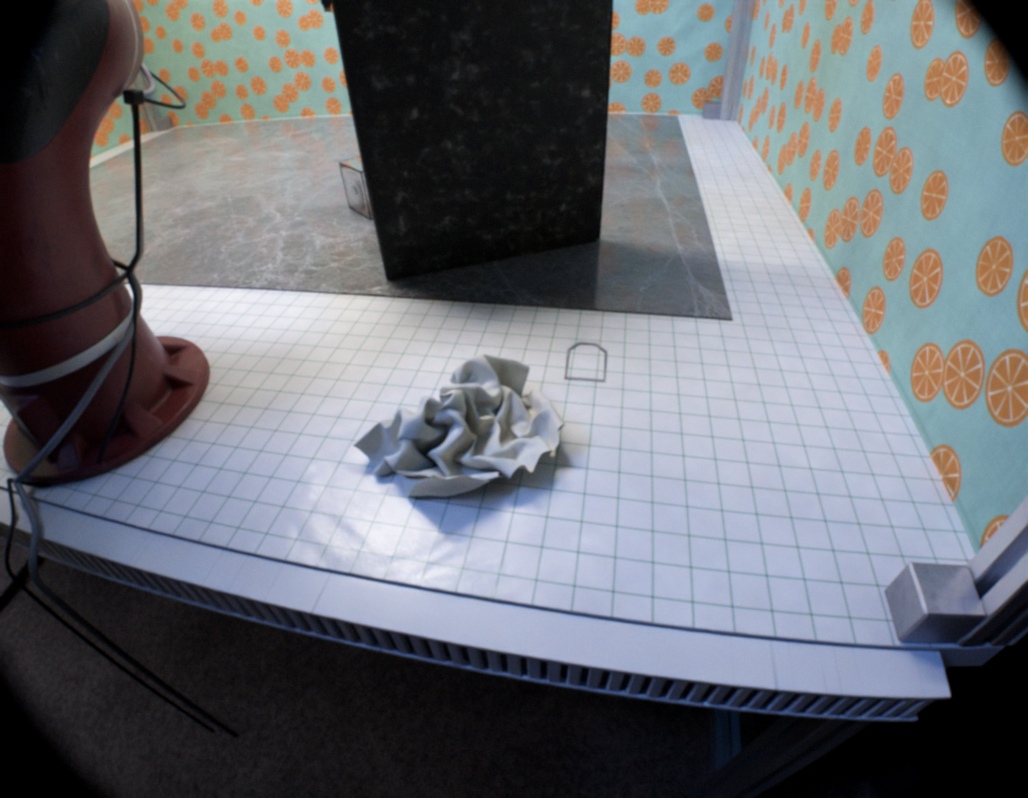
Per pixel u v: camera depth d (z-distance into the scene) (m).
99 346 0.399
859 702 0.272
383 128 0.525
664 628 0.302
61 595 1.134
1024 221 0.288
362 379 0.492
